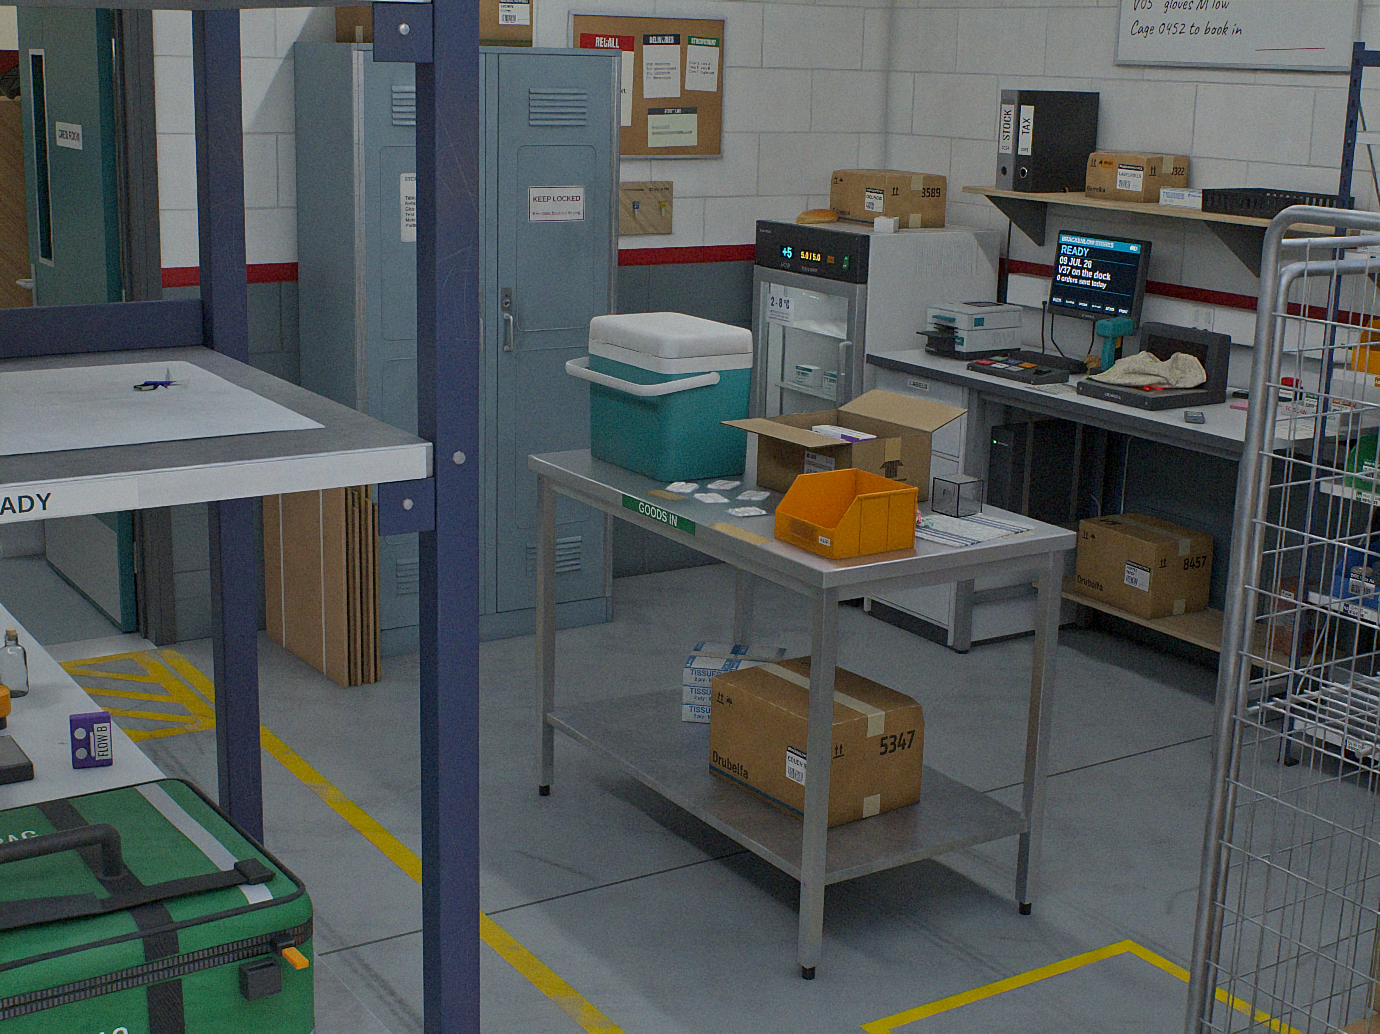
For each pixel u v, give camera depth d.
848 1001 3.764
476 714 1.626
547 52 5.665
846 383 6.265
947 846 3.992
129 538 5.915
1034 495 5.872
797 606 6.476
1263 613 5.720
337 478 1.506
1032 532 3.946
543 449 5.960
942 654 5.991
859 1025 3.671
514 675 5.685
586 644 6.001
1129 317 5.658
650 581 6.736
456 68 1.486
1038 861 4.140
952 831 4.047
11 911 1.551
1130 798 4.847
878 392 4.437
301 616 5.739
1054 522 5.945
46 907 1.563
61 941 1.530
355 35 5.585
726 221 6.687
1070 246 5.968
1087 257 5.906
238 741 2.110
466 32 1.484
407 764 4.955
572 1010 3.699
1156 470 6.029
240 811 2.130
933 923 4.116
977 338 6.049
